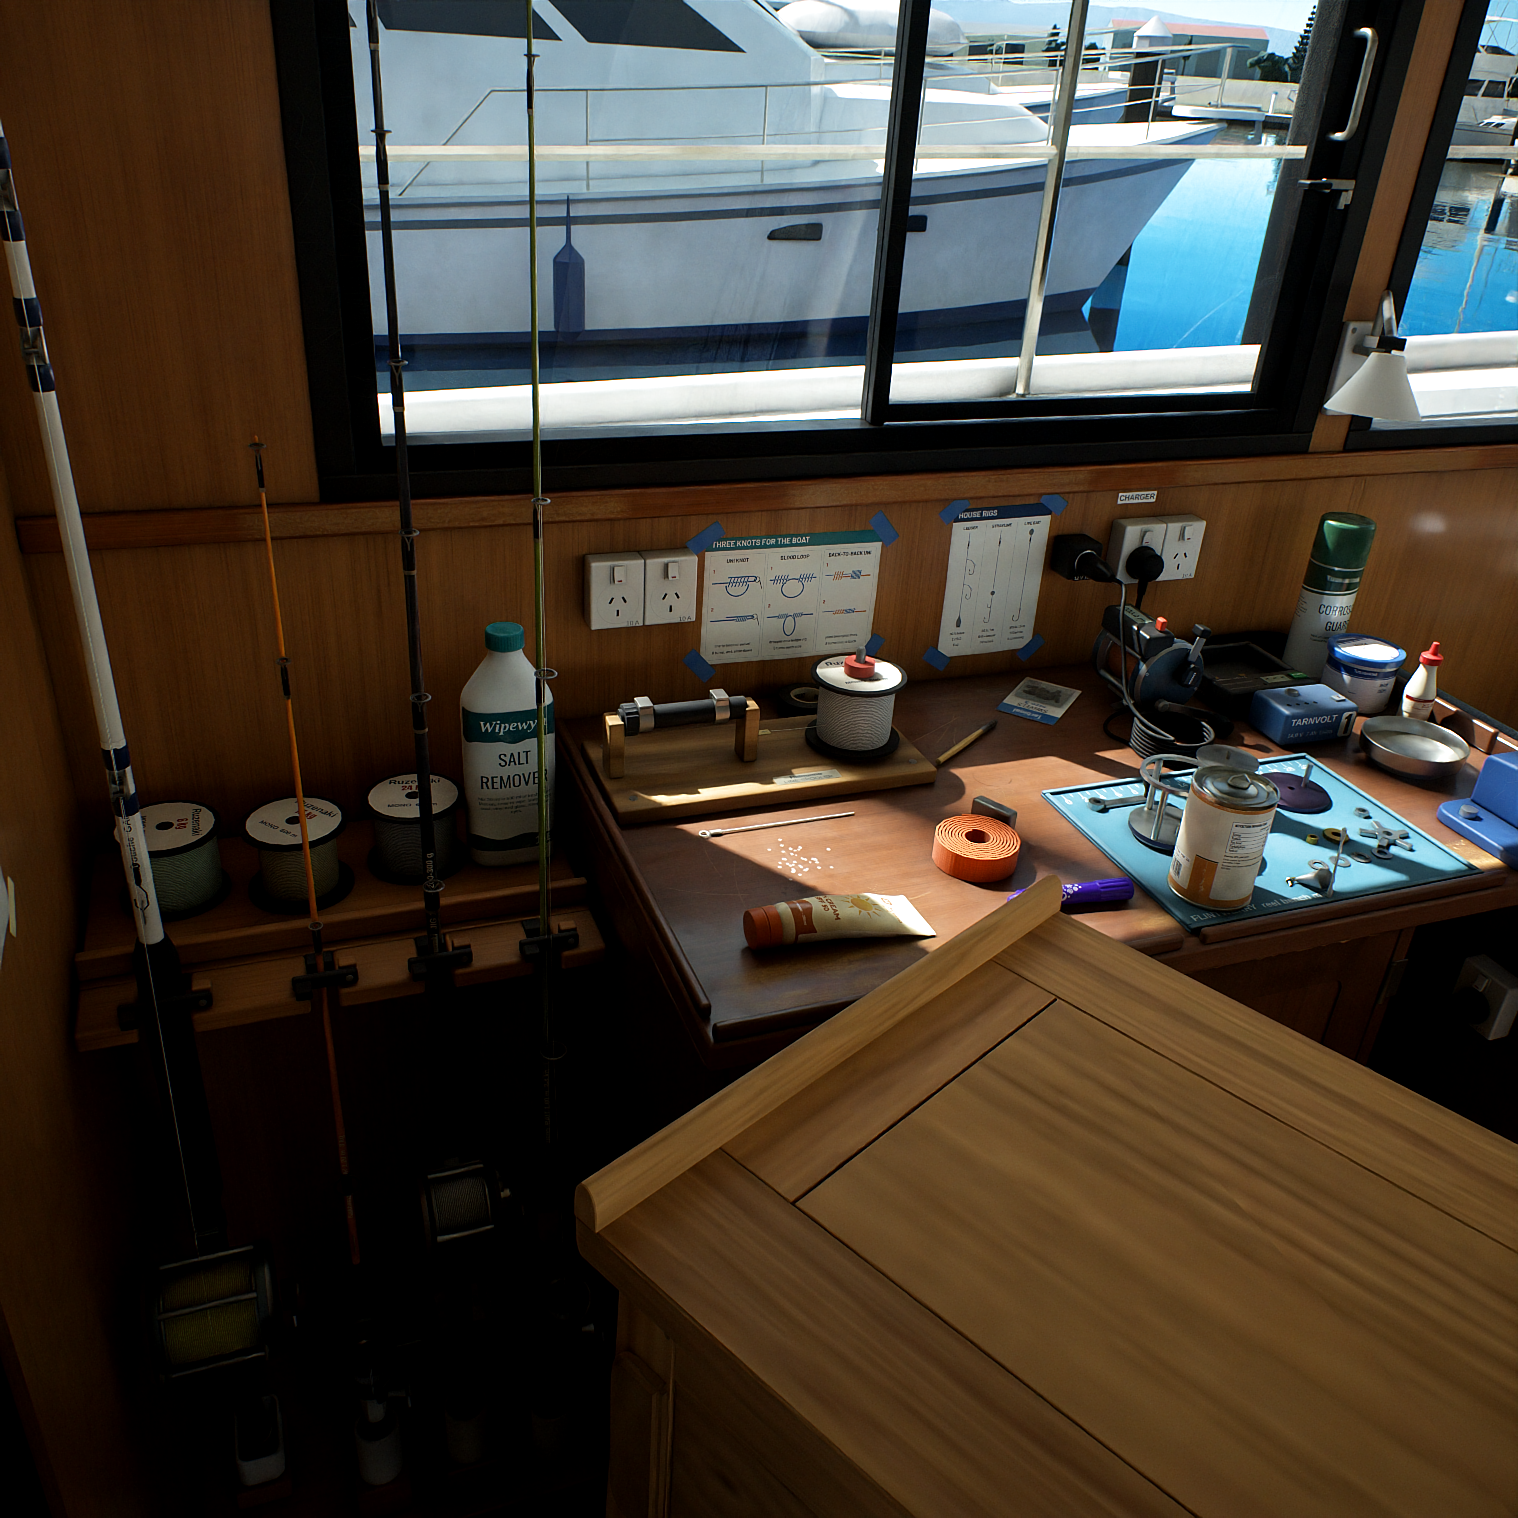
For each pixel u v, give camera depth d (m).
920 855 1.239
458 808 1.311
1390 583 1.797
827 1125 0.774
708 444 1.356
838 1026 0.814
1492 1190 0.759
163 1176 1.546
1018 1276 0.685
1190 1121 0.795
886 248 1.339
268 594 1.272
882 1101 0.795
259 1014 1.145
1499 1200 0.753
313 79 1.084
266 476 1.221
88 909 1.249
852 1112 0.785
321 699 1.340
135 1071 1.466
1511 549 1.849
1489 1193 0.757
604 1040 1.352
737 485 1.377
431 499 1.273
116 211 1.083
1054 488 1.516
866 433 1.413
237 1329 1.193
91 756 1.285
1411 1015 1.639
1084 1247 0.705
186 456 1.189
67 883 1.190
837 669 1.361
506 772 1.297
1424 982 1.614
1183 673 1.474
